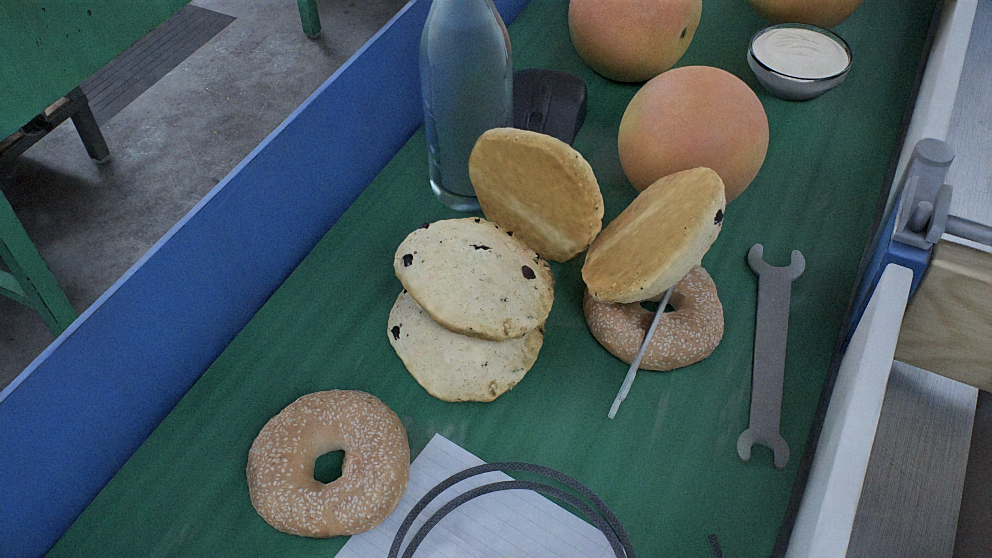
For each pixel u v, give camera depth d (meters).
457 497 0.457
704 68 0.556
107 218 2.053
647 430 0.488
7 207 1.286
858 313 0.495
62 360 0.416
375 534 0.449
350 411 0.468
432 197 0.621
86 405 0.442
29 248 1.349
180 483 0.471
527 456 0.479
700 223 0.457
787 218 0.599
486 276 0.474
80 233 2.021
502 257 0.487
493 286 0.471
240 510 0.460
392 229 0.600
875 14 0.770
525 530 0.448
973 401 0.512
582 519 0.453
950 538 0.455
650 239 0.474
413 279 0.481
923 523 0.459
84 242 2.001
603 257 0.506
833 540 0.349
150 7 1.409
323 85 0.547
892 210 0.517
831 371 0.519
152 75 2.433
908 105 0.690
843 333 0.538
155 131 2.272
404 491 0.454
